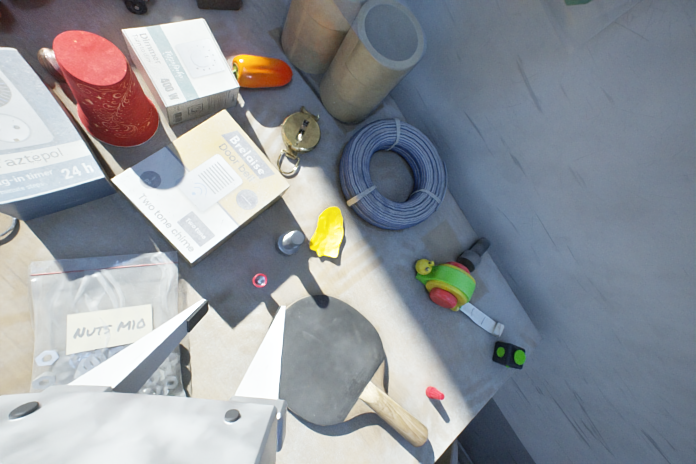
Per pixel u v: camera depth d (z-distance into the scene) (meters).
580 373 0.653
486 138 0.535
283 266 0.499
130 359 0.209
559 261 0.554
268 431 0.149
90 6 0.466
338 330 0.501
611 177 0.435
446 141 0.596
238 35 0.527
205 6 0.508
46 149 0.374
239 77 0.487
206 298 0.459
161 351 0.228
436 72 0.541
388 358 0.534
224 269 0.471
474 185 0.601
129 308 0.407
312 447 0.477
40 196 0.368
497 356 0.589
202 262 0.463
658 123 0.382
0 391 0.387
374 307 0.538
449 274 0.527
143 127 0.441
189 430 0.147
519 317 0.632
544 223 0.537
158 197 0.406
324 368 0.486
